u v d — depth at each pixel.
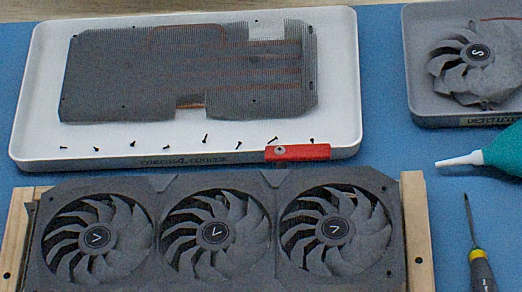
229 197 1.001
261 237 0.975
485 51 1.135
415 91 1.139
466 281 0.998
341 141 1.106
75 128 1.141
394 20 1.211
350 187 1.002
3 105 1.171
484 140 1.098
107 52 1.179
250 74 1.149
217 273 0.950
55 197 1.010
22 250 1.015
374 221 0.974
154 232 0.979
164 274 0.949
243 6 1.244
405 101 1.137
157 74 1.158
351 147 1.076
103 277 0.961
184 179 1.015
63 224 1.011
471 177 1.071
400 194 1.041
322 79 1.160
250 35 1.208
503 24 1.159
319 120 1.125
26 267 0.971
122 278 0.952
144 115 1.135
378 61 1.174
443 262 1.013
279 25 1.207
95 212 1.014
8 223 1.035
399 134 1.110
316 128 1.119
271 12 1.200
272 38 1.203
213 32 1.196
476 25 1.194
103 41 1.192
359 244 0.963
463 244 1.023
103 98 1.140
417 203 1.017
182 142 1.120
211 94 1.139
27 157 1.120
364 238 0.963
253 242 0.972
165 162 1.092
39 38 1.210
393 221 0.969
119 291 0.943
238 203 1.000
